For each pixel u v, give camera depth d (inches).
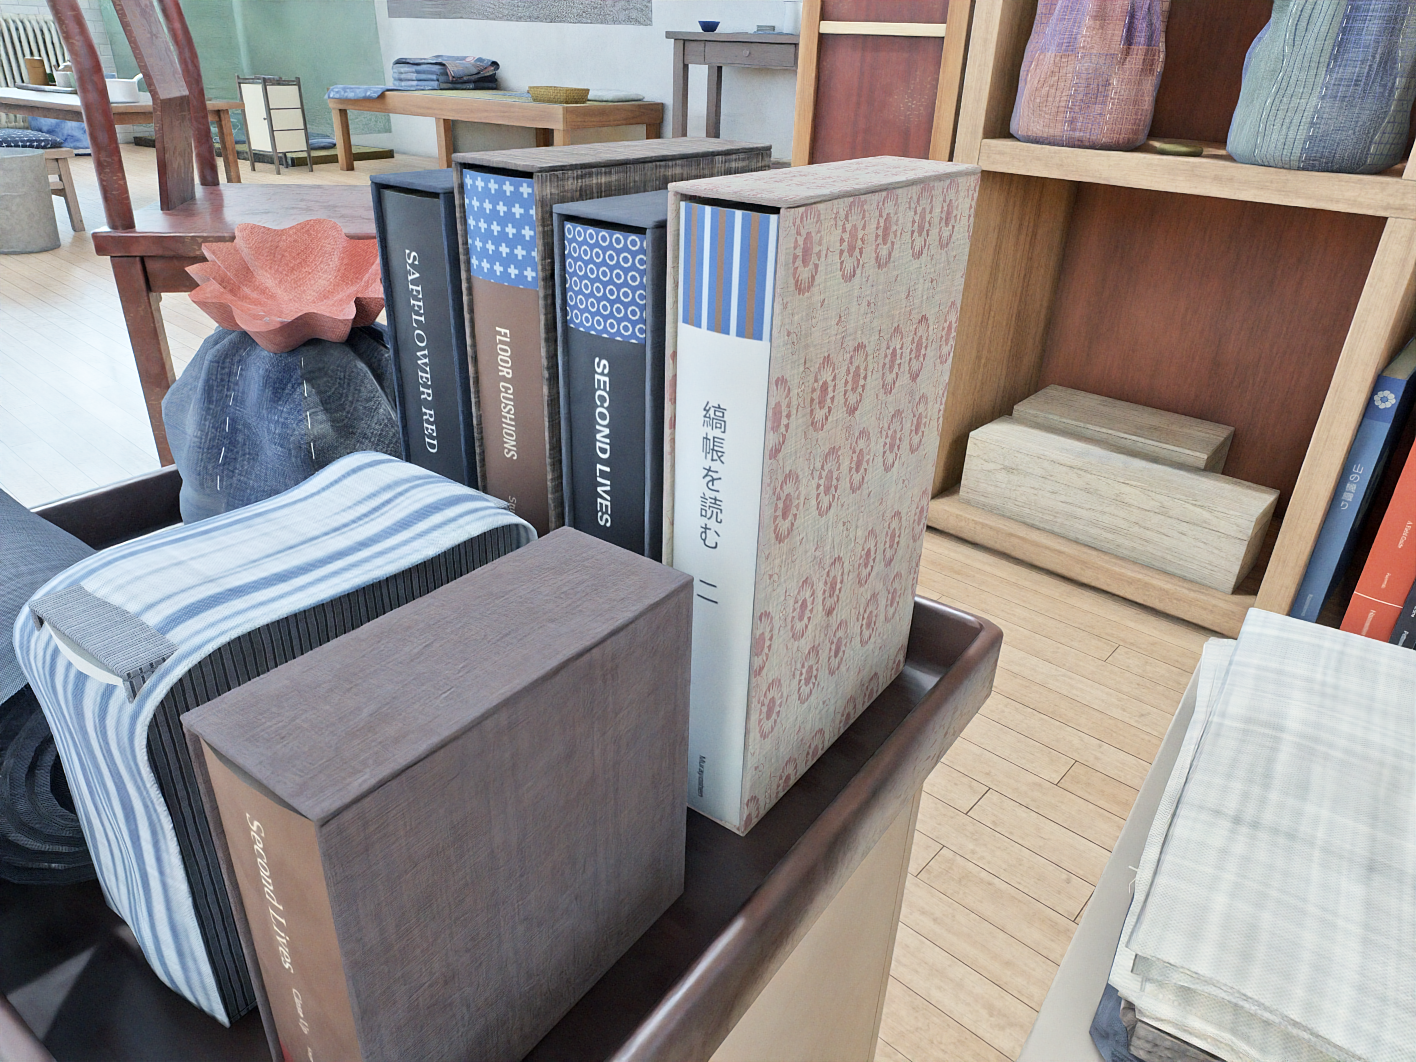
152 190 183.68
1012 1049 30.73
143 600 12.19
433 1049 11.62
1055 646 52.08
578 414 16.10
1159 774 21.08
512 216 15.33
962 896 36.27
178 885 12.12
